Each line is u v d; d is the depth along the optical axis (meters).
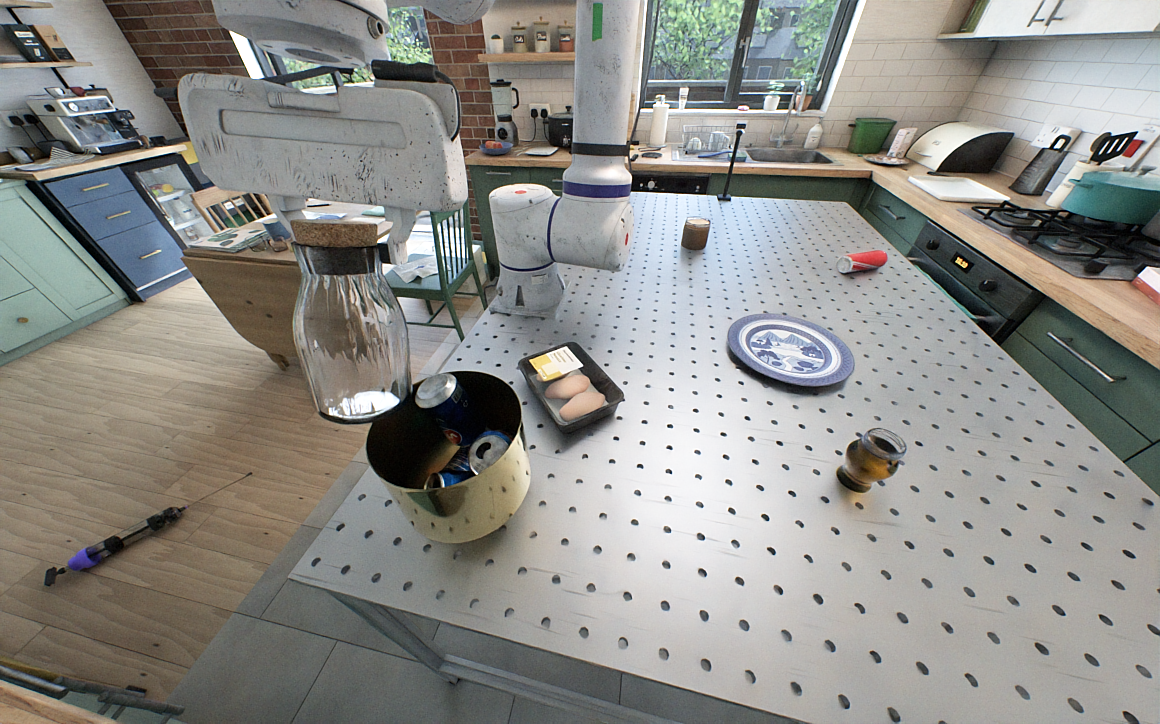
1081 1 1.324
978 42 2.008
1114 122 1.441
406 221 0.287
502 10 2.320
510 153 2.423
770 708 0.407
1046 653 0.443
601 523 0.569
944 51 2.054
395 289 1.997
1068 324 1.024
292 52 0.251
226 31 2.701
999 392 0.768
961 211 1.458
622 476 0.631
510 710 1.034
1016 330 1.163
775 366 0.827
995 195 1.588
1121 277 1.033
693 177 2.182
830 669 0.432
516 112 2.659
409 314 2.604
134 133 2.835
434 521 0.457
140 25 2.789
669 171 2.163
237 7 0.204
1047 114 1.696
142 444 1.764
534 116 2.597
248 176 0.276
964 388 0.779
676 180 2.207
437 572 0.519
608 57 0.673
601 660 0.442
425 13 2.406
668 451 0.668
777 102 2.362
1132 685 0.417
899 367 0.832
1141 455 0.849
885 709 0.405
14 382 2.117
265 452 1.718
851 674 0.428
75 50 2.632
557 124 2.413
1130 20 1.175
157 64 2.953
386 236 3.705
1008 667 0.431
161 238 2.825
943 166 1.899
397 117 0.243
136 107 2.970
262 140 0.263
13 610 1.240
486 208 2.572
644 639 0.457
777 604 0.483
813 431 0.698
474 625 0.470
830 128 2.368
